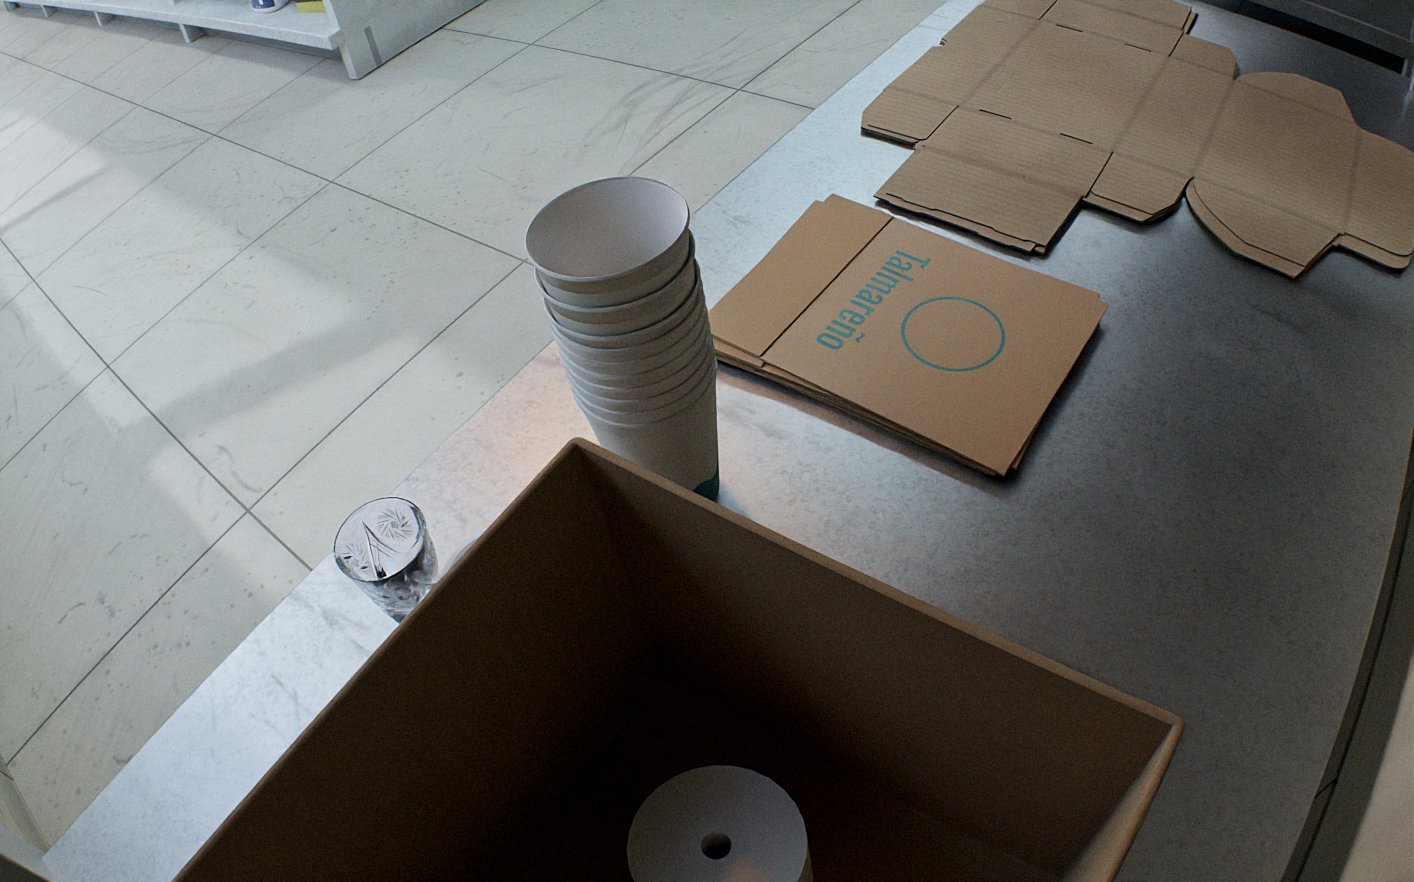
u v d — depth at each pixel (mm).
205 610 871
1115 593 513
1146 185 746
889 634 332
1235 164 755
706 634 438
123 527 963
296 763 300
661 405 496
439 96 1524
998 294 671
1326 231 682
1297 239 679
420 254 1216
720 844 394
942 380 624
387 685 330
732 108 1351
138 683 816
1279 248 675
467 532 608
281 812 300
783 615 373
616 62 1505
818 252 719
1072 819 351
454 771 384
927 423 602
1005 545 547
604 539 420
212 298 1236
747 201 805
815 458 612
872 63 945
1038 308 658
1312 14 1005
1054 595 519
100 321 1257
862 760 437
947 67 909
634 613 468
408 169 1373
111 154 1678
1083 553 534
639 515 388
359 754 328
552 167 1309
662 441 516
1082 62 895
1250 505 534
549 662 418
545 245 477
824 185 807
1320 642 462
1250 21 960
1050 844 382
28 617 887
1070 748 311
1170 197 732
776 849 370
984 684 316
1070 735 305
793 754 475
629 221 497
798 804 456
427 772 368
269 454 1008
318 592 589
